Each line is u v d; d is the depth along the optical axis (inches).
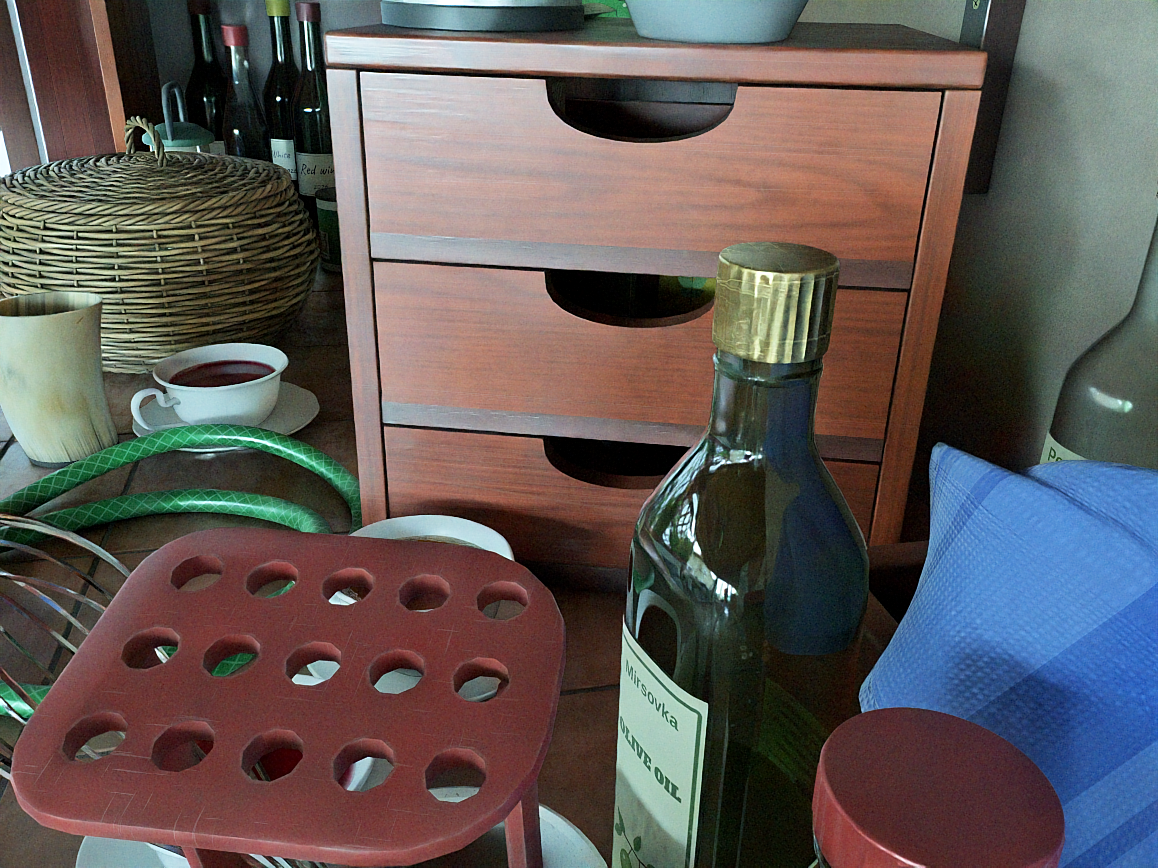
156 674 6.69
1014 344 29.28
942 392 33.06
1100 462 10.01
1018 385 29.22
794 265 10.69
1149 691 9.65
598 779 19.88
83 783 6.05
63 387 30.47
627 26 25.70
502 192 21.89
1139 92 24.18
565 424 24.01
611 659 23.31
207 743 17.93
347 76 21.33
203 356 34.48
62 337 29.96
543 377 23.55
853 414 22.88
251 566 7.47
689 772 12.39
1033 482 10.10
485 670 6.83
